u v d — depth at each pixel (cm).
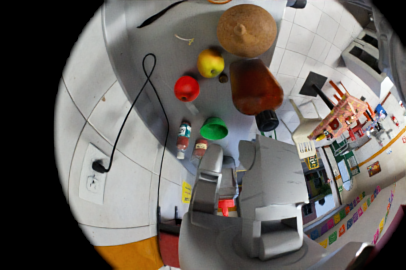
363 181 236.0
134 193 19.5
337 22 50.0
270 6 13.6
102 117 11.4
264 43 15.1
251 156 5.6
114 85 13.9
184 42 19.2
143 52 17.3
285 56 101.5
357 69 72.3
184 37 18.1
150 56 19.1
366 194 198.0
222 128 47.1
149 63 20.5
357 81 118.1
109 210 8.0
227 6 13.6
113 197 11.1
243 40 14.1
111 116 14.5
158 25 13.2
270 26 12.6
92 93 7.4
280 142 5.6
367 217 83.6
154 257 12.3
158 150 38.4
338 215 168.8
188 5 11.6
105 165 11.1
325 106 176.5
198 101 35.4
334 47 80.5
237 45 15.4
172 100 33.0
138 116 26.0
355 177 286.3
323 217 210.8
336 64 100.9
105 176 10.3
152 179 30.9
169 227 24.9
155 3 7.9
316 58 99.3
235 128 50.6
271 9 14.2
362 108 72.3
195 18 14.8
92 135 8.4
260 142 5.1
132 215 15.0
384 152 153.8
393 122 112.2
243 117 45.0
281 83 133.3
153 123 33.3
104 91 11.0
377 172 172.5
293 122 211.2
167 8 10.5
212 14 14.8
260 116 14.6
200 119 42.9
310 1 40.7
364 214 106.3
